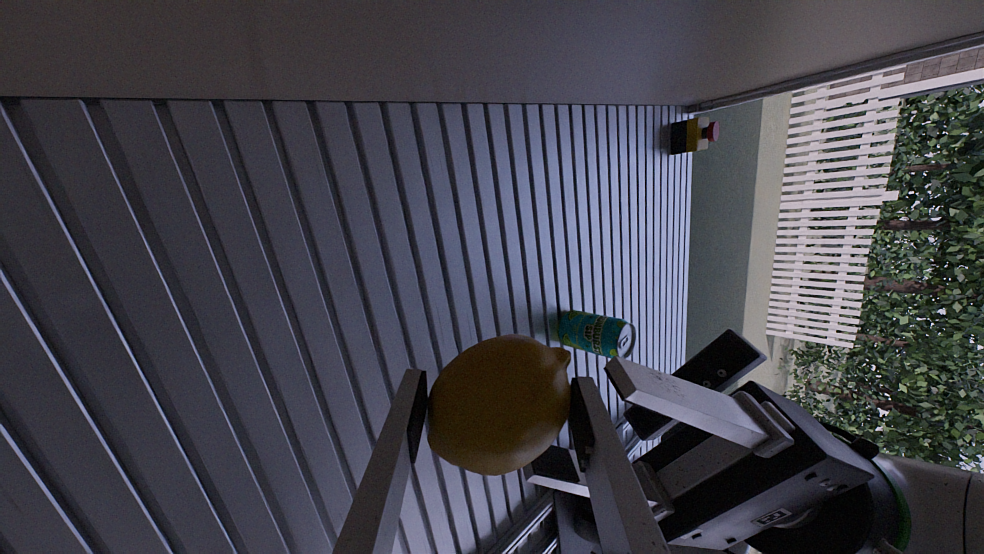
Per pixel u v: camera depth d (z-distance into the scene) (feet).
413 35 0.743
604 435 0.401
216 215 0.949
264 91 0.917
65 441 0.829
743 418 0.602
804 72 2.089
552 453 0.634
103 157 0.802
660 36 1.015
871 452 0.838
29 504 0.806
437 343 1.496
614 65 1.237
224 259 1.007
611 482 0.351
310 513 1.240
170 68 0.706
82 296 0.812
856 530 0.716
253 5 0.548
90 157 0.790
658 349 3.033
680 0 0.796
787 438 0.594
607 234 2.235
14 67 0.607
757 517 0.718
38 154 0.767
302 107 1.043
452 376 0.458
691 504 0.719
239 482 1.080
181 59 0.677
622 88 1.654
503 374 0.436
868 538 0.703
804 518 0.742
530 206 1.739
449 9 0.662
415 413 0.429
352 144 1.150
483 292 1.619
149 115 0.840
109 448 0.884
